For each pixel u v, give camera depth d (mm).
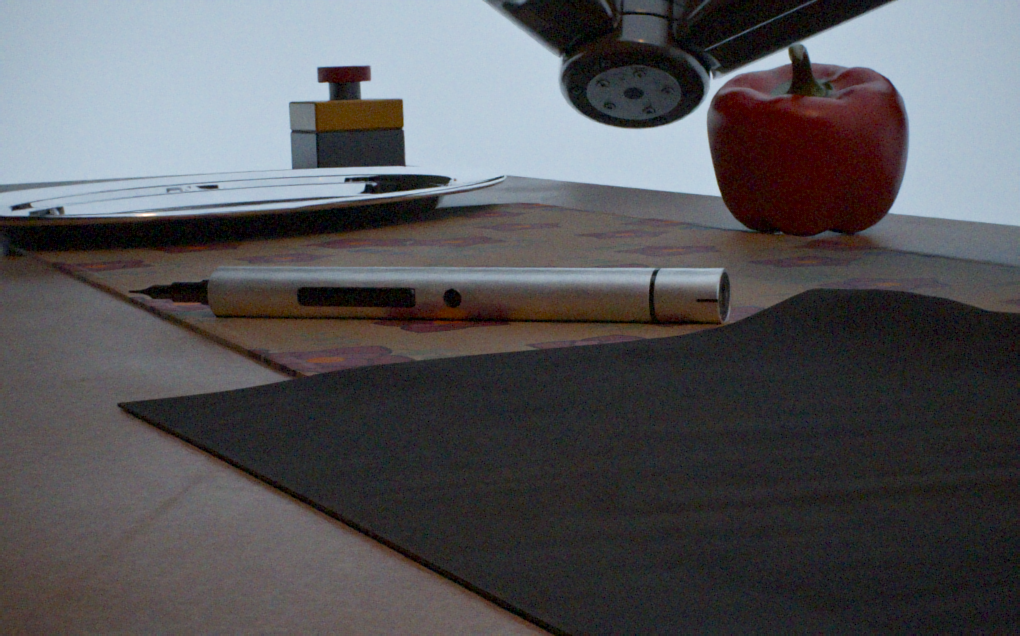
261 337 568
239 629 278
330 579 303
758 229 857
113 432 435
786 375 474
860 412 422
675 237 842
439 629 274
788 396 445
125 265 798
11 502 366
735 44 1428
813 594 281
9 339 597
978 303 591
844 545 308
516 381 477
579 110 1499
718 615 272
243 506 356
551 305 576
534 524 329
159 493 370
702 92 1470
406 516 338
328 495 357
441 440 406
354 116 1456
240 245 873
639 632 265
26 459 407
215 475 385
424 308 590
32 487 379
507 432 412
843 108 812
